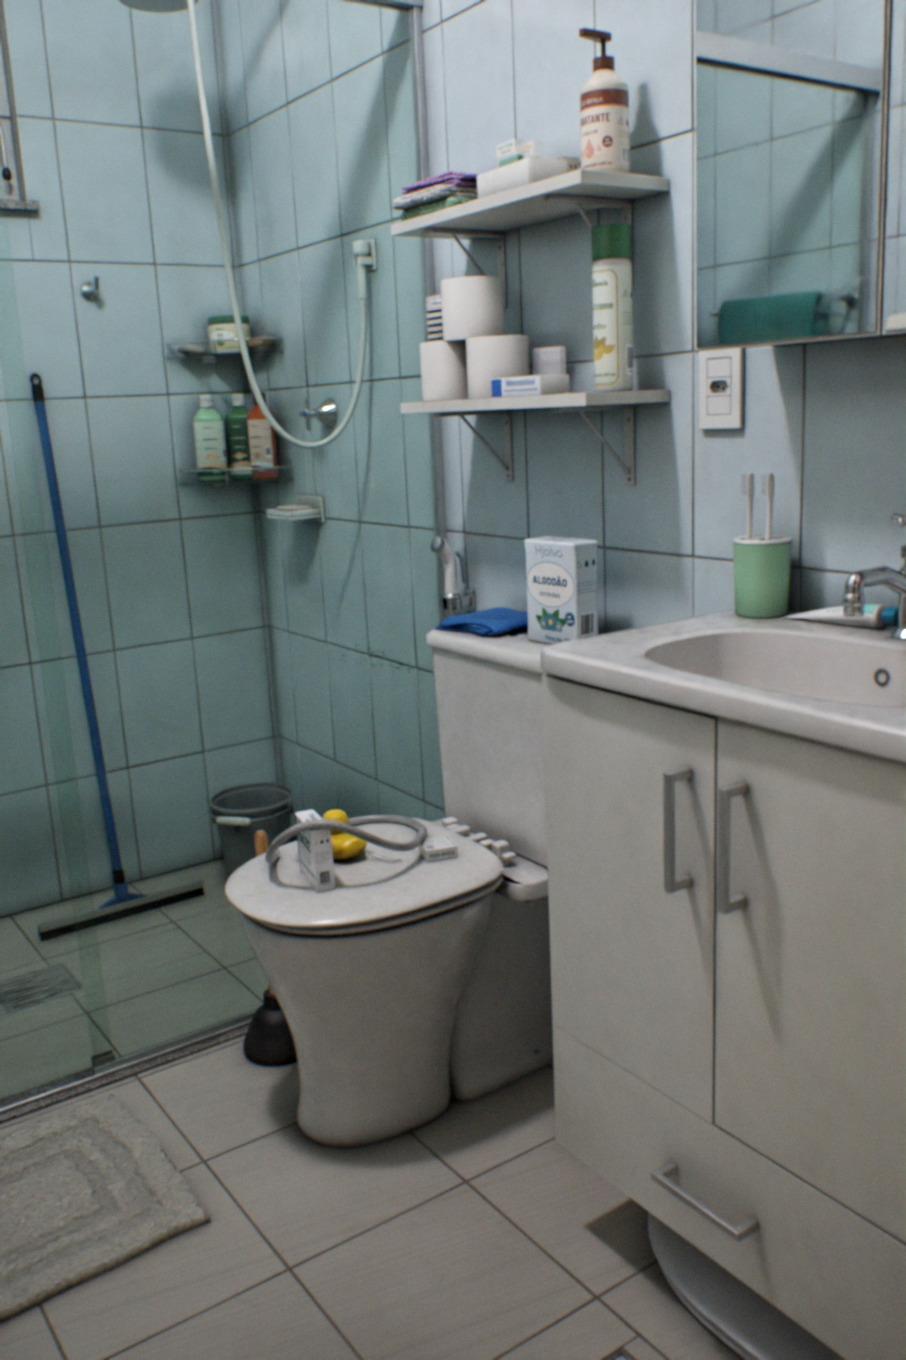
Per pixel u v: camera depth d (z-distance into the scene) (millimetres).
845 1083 1162
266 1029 2099
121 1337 1484
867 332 1291
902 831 1055
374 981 1741
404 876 1797
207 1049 2160
